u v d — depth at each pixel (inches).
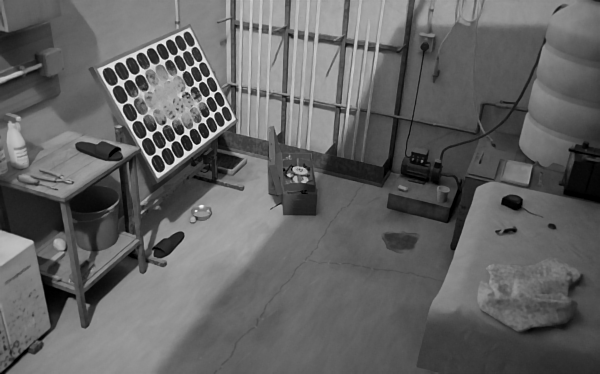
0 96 107.20
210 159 158.52
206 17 166.12
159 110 131.63
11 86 108.94
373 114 171.16
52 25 115.51
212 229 148.10
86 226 119.69
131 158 118.31
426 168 160.42
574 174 102.14
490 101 156.70
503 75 152.57
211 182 167.22
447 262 140.53
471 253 88.21
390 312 124.98
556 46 122.43
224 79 183.89
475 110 153.83
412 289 131.62
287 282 131.91
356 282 132.88
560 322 74.60
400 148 172.51
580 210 99.85
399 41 159.12
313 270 135.89
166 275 132.25
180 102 137.89
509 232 93.36
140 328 118.03
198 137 140.20
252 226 149.93
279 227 150.05
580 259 88.05
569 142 125.81
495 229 93.49
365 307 125.98
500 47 149.91
